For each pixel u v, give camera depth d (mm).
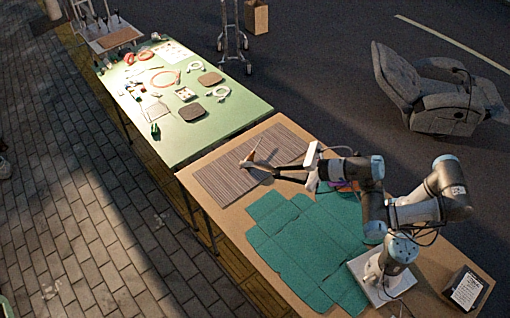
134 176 2235
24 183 2211
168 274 1744
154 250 1842
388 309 891
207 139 1412
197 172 1284
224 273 1748
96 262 1782
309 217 1129
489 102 2171
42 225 1956
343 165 782
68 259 1790
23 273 1707
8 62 3710
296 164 892
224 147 1376
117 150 2415
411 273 944
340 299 924
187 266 1773
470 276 861
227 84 1690
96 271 1743
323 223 1110
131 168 2285
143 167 2290
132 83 1745
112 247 1854
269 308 1600
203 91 1655
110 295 1645
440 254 1000
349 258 1015
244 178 1257
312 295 938
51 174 2268
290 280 975
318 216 1130
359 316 885
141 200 2091
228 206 1175
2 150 2454
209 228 1549
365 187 790
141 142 2470
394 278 871
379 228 722
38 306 1570
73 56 3573
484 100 2197
